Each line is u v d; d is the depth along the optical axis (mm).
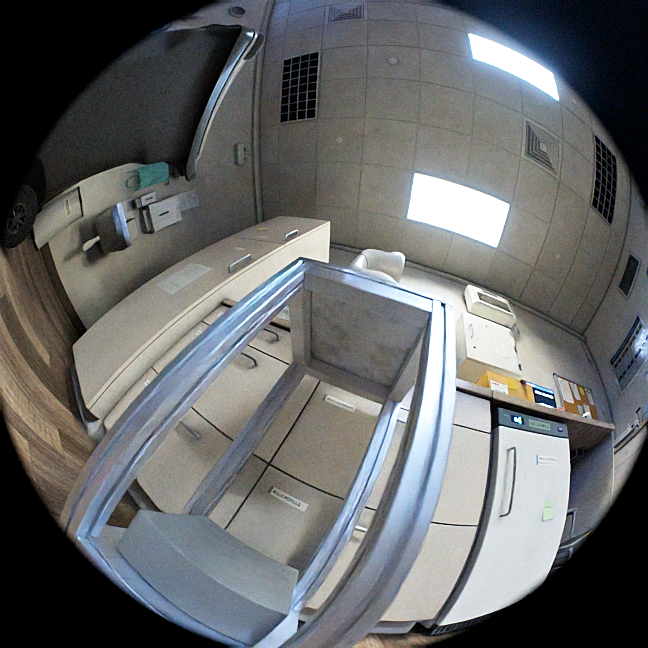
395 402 472
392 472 158
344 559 247
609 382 706
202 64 219
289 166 2348
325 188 2387
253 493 365
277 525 309
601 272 953
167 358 646
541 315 1798
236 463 335
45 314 345
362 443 485
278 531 297
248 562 135
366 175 2082
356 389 507
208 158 1696
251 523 303
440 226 2071
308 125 1873
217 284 868
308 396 591
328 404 574
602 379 869
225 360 239
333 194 2401
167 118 362
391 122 1534
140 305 739
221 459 335
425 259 2413
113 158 303
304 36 790
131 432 122
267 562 160
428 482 124
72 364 517
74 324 888
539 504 211
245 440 383
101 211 874
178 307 734
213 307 871
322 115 1729
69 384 373
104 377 426
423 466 140
